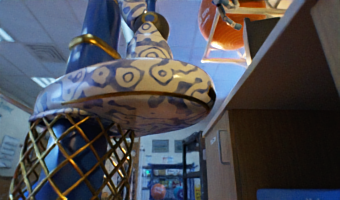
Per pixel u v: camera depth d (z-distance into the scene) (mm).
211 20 1272
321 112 846
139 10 608
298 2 366
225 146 855
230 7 666
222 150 900
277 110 841
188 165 2844
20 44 3634
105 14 728
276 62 525
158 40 547
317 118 834
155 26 587
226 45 1357
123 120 534
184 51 3819
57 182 480
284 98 739
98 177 568
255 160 757
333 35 306
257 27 702
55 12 2968
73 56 634
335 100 756
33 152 6549
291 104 793
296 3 372
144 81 430
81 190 513
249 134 795
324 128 818
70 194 487
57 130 538
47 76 4696
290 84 638
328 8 316
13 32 3357
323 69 556
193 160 7505
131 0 625
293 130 809
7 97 1723
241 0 1185
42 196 474
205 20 1307
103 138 610
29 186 439
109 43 717
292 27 409
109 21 739
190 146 2410
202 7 1325
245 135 793
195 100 469
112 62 459
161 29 597
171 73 439
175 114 497
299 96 723
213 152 1072
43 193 477
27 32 3357
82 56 621
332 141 798
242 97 732
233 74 4600
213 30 1270
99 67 465
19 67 4347
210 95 495
